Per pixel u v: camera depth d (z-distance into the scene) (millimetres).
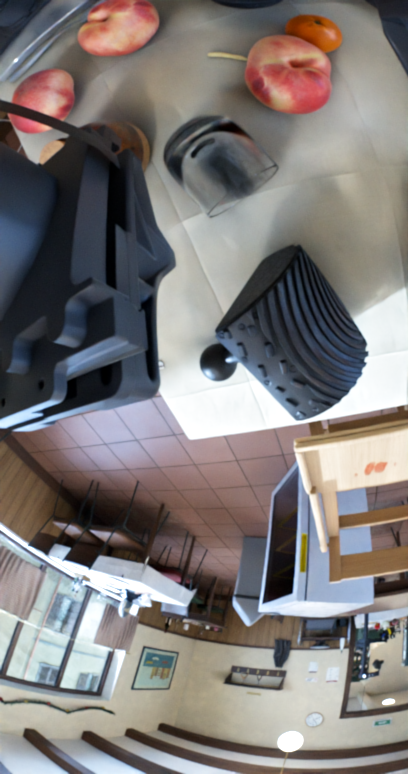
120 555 3286
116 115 210
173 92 187
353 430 490
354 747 1493
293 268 214
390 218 237
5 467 2187
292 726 2297
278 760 1543
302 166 229
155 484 2224
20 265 51
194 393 480
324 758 1359
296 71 113
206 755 1600
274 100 149
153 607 3543
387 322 324
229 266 330
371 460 523
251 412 482
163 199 285
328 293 235
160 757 1500
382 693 4793
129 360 64
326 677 2853
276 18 87
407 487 1674
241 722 2629
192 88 181
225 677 3468
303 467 554
